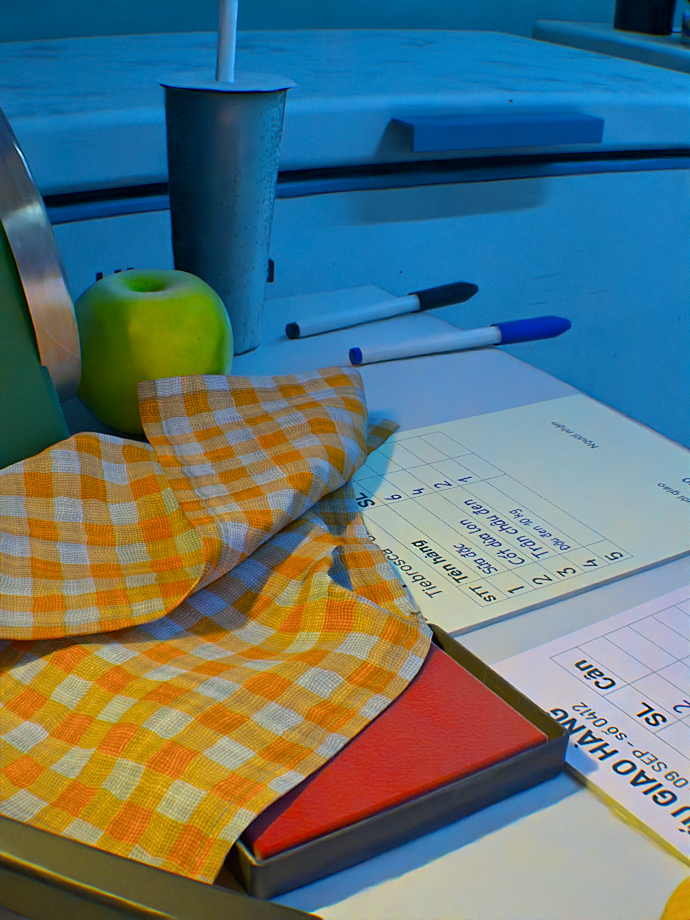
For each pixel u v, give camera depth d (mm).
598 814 342
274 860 297
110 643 391
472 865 321
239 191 609
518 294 1155
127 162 866
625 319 1260
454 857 324
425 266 1075
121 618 397
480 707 365
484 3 1734
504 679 376
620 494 528
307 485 460
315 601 402
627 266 1229
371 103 969
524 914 305
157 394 520
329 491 481
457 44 1426
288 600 422
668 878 318
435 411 605
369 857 319
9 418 460
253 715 350
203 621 410
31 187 429
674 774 355
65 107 858
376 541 476
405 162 1036
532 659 409
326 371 557
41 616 396
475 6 1728
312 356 664
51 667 379
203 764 326
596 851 328
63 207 859
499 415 598
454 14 1713
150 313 518
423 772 336
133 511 463
